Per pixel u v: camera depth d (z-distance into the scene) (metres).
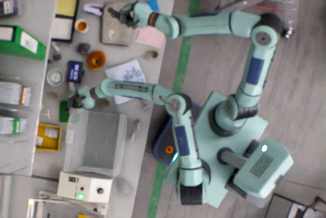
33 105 1.265
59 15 1.663
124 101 1.749
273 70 2.495
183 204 1.551
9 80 1.244
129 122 1.795
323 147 2.622
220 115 1.525
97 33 1.683
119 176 1.873
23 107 1.269
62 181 1.760
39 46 1.135
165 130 2.413
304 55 2.447
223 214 2.815
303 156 2.652
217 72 2.527
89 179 1.749
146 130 1.801
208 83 2.553
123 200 1.907
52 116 1.807
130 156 1.841
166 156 2.460
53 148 1.848
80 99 1.621
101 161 1.856
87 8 1.619
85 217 1.885
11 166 1.331
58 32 1.685
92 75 1.741
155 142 2.694
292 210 2.326
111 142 1.827
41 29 1.189
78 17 1.666
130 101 1.766
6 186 1.850
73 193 1.773
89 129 1.815
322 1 2.320
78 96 1.680
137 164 1.851
